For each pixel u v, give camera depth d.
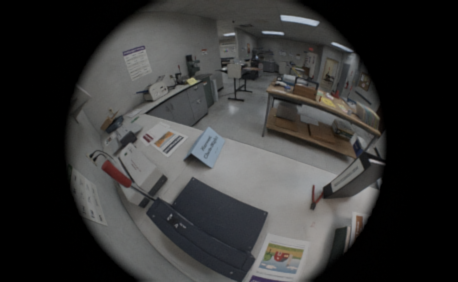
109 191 0.383
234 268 0.169
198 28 1.903
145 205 0.417
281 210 0.386
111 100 1.118
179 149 0.695
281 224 0.344
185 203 0.412
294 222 0.336
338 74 3.489
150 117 1.112
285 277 0.176
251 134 2.064
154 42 1.290
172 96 1.590
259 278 0.198
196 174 0.556
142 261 0.162
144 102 1.642
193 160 0.622
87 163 0.319
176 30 1.493
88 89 0.675
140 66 1.331
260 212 0.364
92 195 0.210
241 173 0.540
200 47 2.321
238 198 0.452
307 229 0.298
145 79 1.547
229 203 0.404
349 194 0.297
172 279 0.160
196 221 0.358
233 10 1.500
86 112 0.764
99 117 1.005
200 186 0.466
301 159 1.549
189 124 2.206
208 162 0.570
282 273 0.193
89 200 0.173
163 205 0.305
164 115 1.595
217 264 0.180
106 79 0.894
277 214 0.377
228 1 1.042
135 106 1.583
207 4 1.106
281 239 0.299
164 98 1.534
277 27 2.614
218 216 0.370
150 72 1.568
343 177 0.272
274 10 1.251
